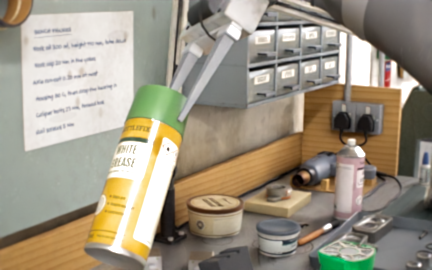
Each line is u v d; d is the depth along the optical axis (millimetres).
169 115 751
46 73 1142
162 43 1431
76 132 1226
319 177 1877
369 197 1815
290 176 1914
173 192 1458
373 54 2829
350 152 1589
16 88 1086
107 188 721
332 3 776
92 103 1256
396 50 741
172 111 755
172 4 1387
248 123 1896
